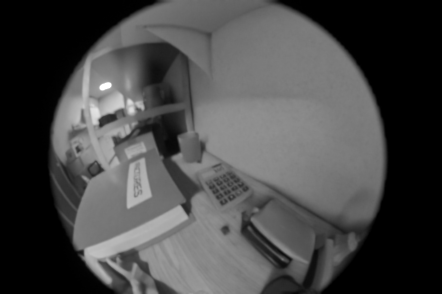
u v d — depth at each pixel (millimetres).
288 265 61
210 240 130
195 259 97
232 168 313
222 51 165
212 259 99
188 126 446
